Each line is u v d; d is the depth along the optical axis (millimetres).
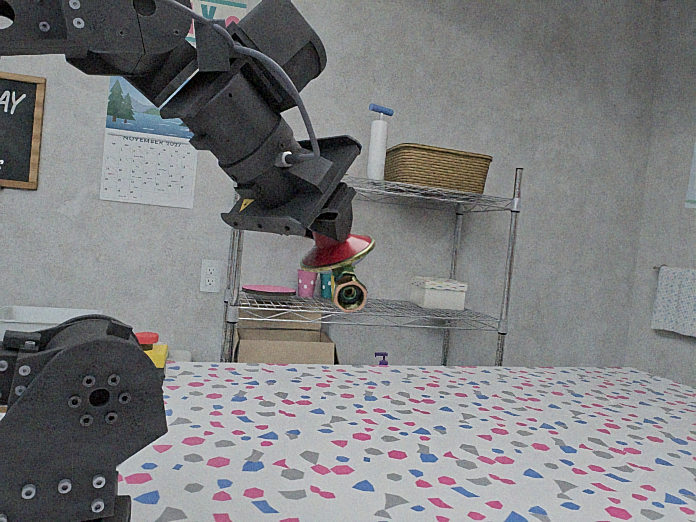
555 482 571
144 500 454
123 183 1582
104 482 291
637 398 969
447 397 870
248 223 398
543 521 483
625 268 2179
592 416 832
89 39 279
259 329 1637
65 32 284
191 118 331
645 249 2153
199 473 516
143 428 305
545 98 2007
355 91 1782
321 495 497
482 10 1903
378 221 1838
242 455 569
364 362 1858
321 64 373
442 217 1910
